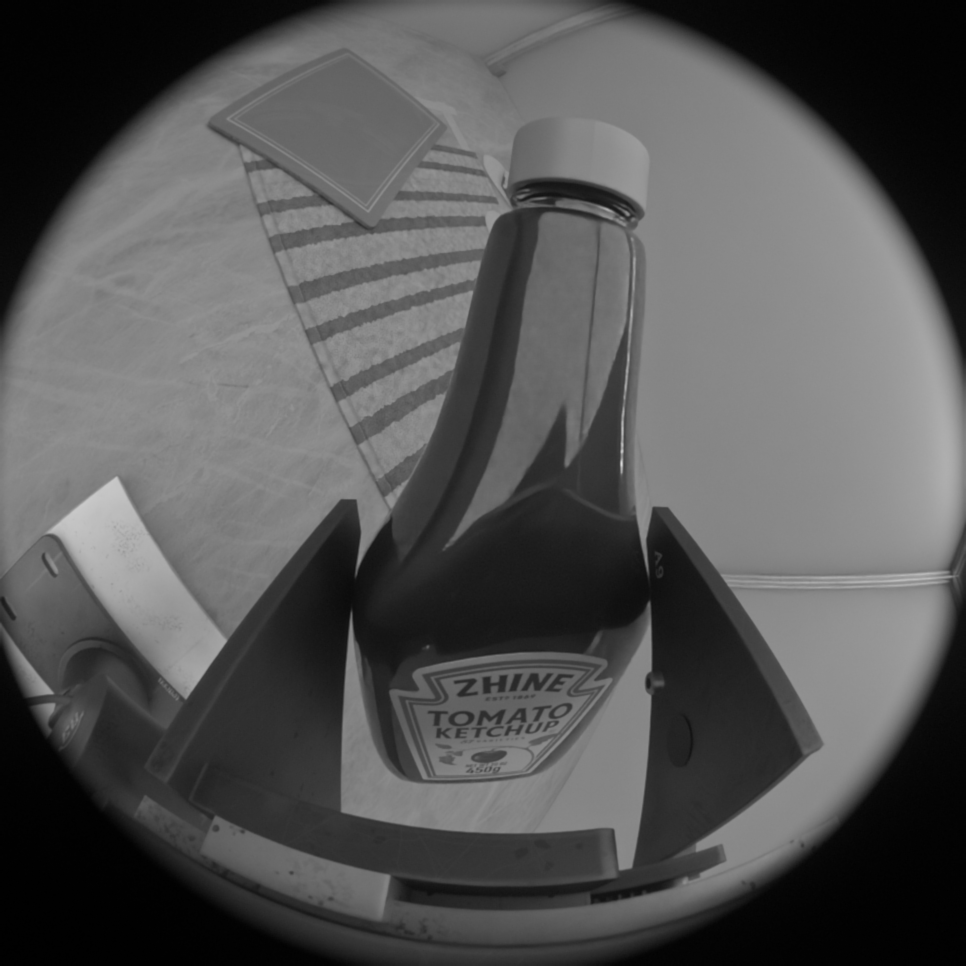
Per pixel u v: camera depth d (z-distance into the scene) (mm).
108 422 157
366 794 284
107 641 130
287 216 241
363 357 310
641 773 569
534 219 55
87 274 126
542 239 55
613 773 596
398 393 339
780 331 548
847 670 478
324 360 281
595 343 62
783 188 379
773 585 799
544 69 457
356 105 266
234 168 195
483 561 73
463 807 388
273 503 253
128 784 52
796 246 433
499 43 412
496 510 70
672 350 719
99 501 144
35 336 102
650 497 945
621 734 675
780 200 399
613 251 55
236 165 196
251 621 52
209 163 176
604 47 359
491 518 71
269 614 54
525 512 70
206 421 214
